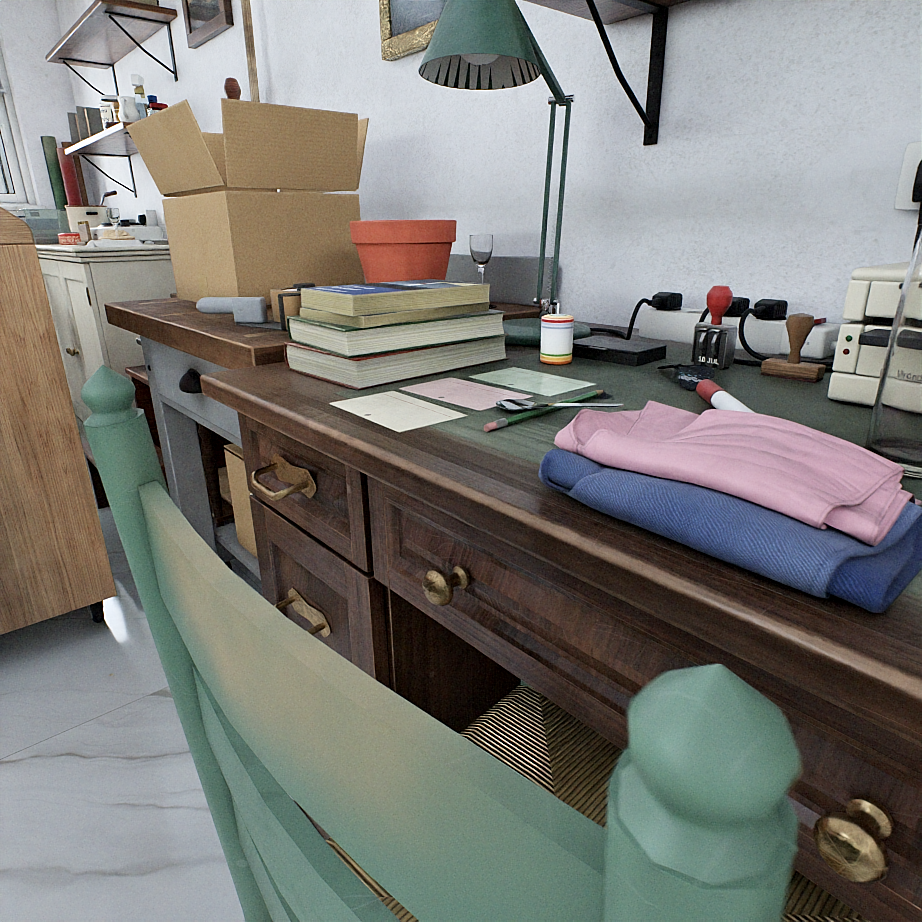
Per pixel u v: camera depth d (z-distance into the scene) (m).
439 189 1.378
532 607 0.443
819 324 0.810
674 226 0.990
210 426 1.184
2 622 1.378
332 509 0.661
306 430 0.576
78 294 2.360
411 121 1.395
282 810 0.283
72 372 2.847
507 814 0.146
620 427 0.464
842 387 0.591
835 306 0.845
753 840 0.097
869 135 0.773
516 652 0.466
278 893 0.359
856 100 0.774
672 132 0.957
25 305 1.261
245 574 1.811
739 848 0.096
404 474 0.467
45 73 3.270
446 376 0.733
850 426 0.531
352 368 0.679
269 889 0.375
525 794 0.149
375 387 0.687
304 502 0.704
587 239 1.118
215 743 0.372
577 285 1.158
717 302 0.725
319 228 1.260
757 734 0.092
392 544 0.574
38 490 1.358
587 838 0.139
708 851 0.096
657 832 0.099
